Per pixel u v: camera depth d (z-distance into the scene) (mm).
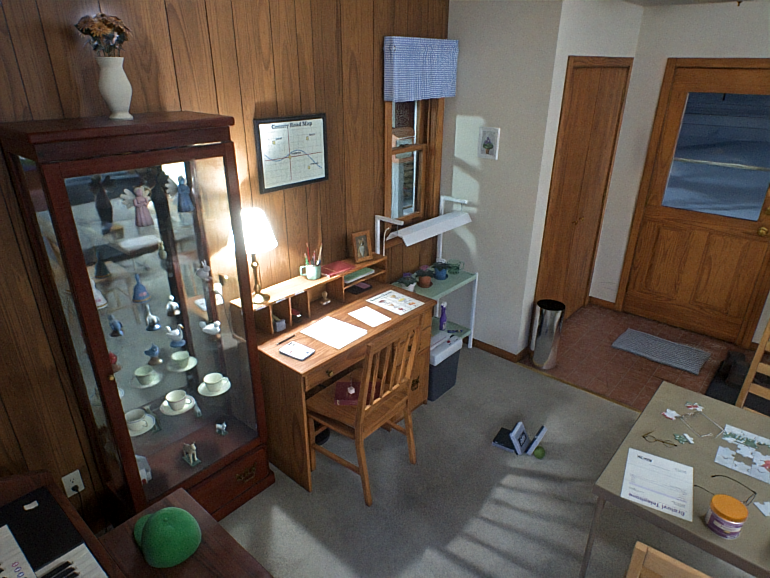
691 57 3710
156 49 2039
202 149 1894
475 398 3431
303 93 2634
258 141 2489
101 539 1783
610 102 3835
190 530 1745
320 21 2590
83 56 1858
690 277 4175
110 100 1755
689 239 4097
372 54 2919
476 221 3680
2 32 1669
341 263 3036
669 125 3936
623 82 3923
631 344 4095
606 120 3876
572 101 3323
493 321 3859
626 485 1791
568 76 3137
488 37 3198
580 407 3350
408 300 3042
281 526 2477
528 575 2251
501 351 3883
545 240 3586
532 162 3265
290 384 2450
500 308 3780
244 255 2169
